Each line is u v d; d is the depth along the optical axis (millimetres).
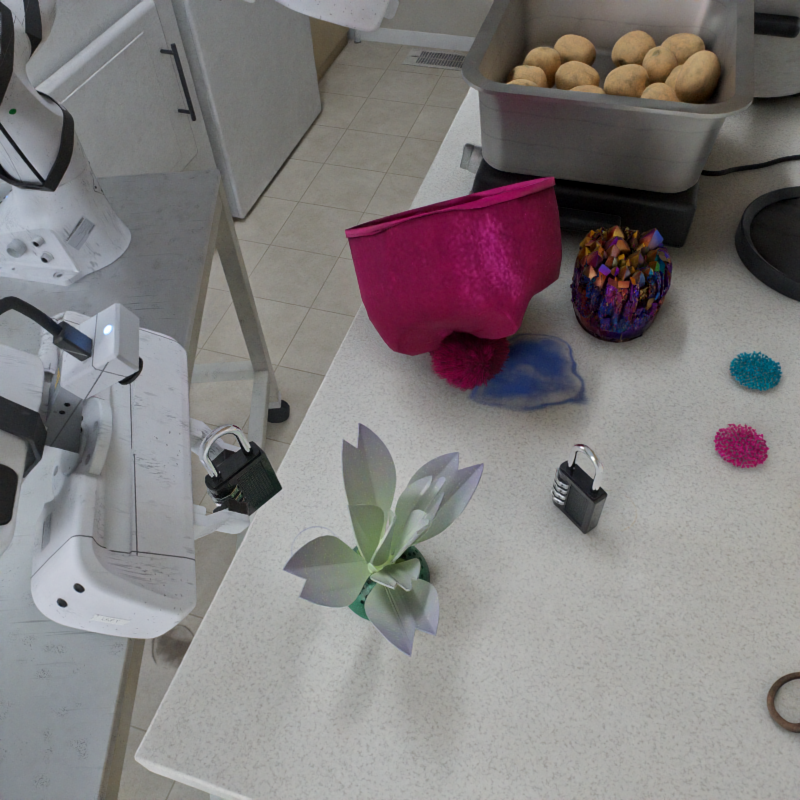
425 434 640
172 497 418
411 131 2615
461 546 570
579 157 706
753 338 696
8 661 729
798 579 541
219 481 456
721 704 488
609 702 491
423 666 512
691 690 494
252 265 2181
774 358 679
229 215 1328
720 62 759
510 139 712
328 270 2152
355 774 470
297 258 2193
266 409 1577
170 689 509
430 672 509
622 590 541
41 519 393
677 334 704
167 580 385
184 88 1764
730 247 781
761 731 476
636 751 471
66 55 1479
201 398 1858
